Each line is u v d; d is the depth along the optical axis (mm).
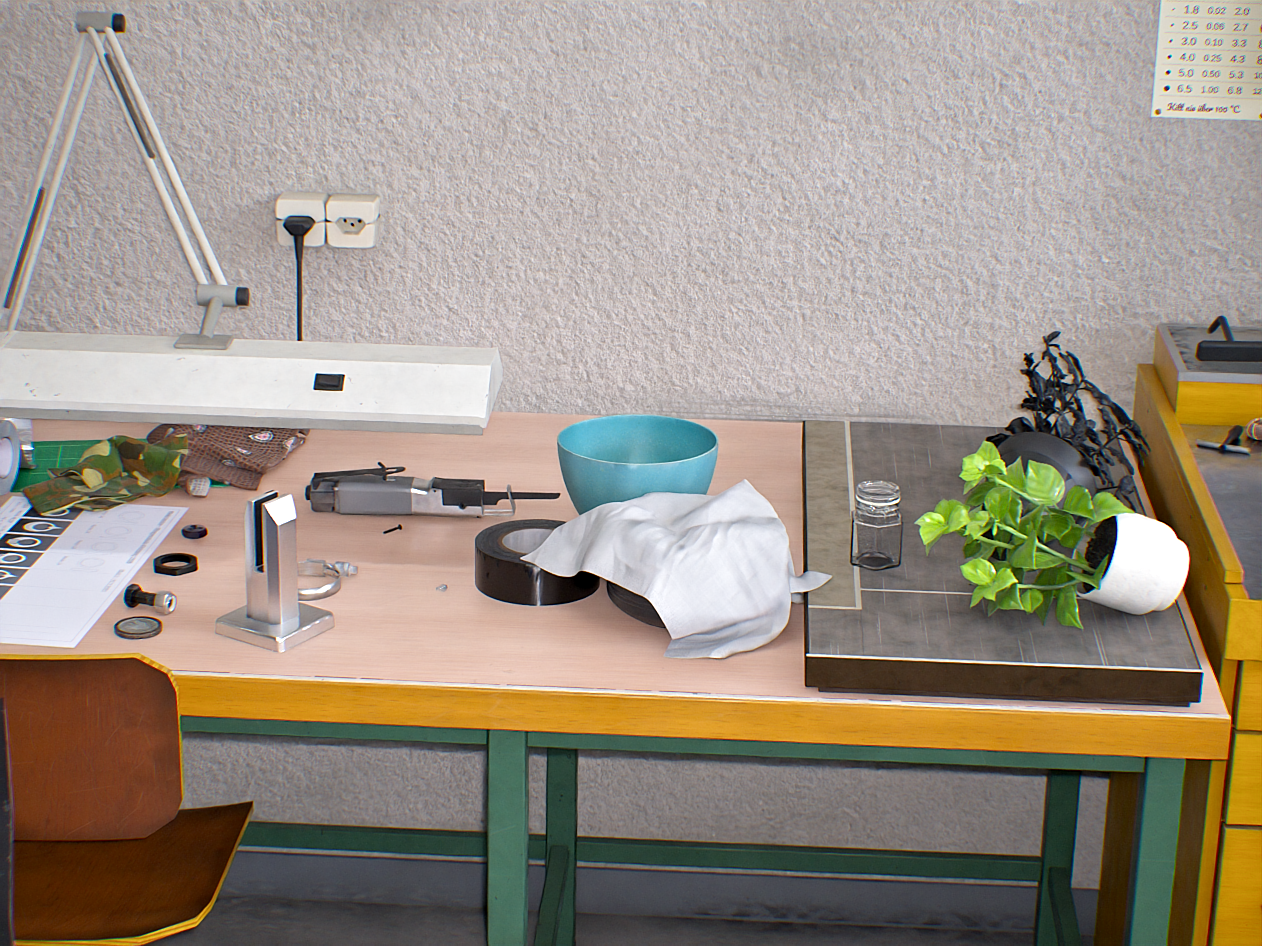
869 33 3347
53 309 3529
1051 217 3413
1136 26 3326
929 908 3743
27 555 2958
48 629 2762
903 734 2637
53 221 3488
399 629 2785
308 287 3499
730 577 2745
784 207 3428
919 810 3702
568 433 3046
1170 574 2695
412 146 3428
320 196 3434
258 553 2742
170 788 2649
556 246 3462
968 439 3269
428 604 2852
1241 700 2763
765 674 2696
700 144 3407
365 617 2814
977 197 3409
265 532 2721
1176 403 3231
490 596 2872
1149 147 3375
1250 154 3371
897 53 3354
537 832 3746
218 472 3189
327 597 2864
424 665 2699
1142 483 3265
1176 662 2632
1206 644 2856
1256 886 2833
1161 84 3347
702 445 3056
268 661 2700
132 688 2603
